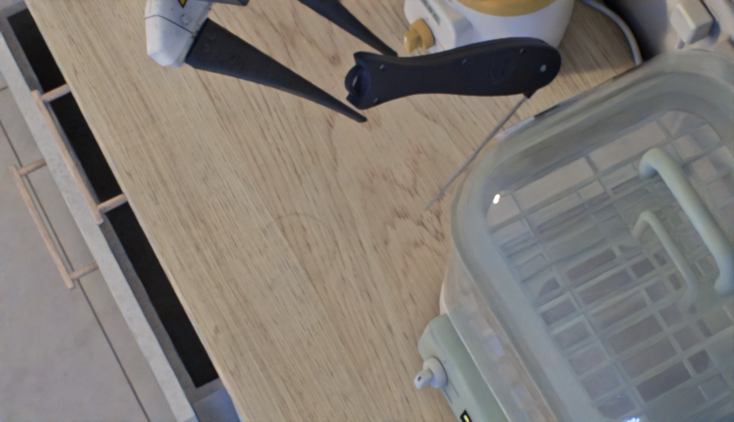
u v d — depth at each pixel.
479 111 1.321
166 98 1.324
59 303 2.143
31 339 2.125
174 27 0.904
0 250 2.170
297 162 1.304
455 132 1.314
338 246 1.278
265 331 1.252
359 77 0.976
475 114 1.320
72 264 2.163
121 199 1.399
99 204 1.524
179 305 1.704
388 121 1.317
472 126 1.316
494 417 1.155
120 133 1.313
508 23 1.227
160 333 1.478
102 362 2.114
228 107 1.322
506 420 1.153
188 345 1.688
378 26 1.349
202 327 1.253
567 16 1.280
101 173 1.759
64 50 1.340
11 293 2.148
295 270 1.270
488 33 1.243
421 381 1.183
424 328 1.253
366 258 1.274
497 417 1.155
